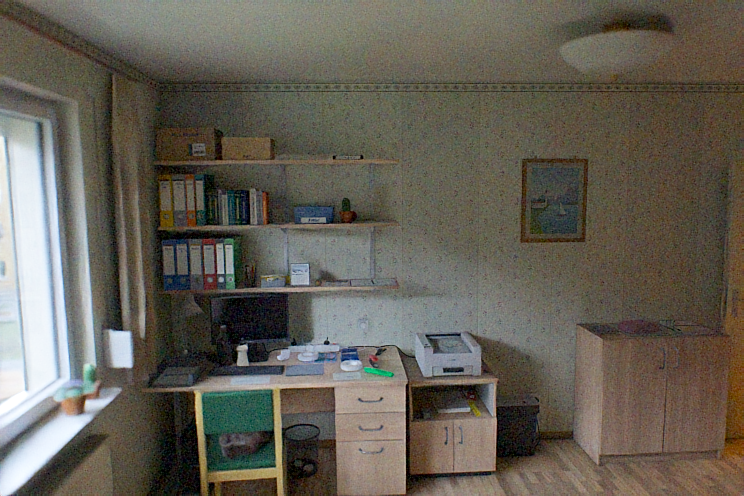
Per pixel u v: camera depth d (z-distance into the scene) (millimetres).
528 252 3815
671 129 3779
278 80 3561
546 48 2788
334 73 3360
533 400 3723
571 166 3749
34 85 2090
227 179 3636
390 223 3430
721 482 3364
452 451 3413
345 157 3375
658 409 3549
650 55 2266
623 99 3735
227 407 2684
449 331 3844
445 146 3698
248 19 2255
